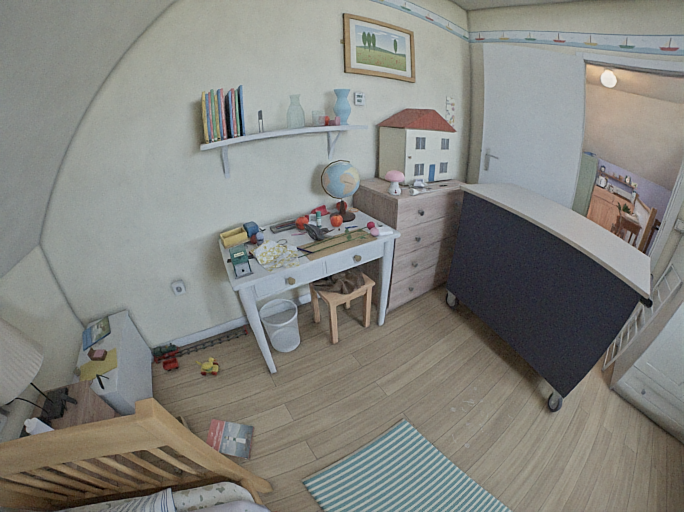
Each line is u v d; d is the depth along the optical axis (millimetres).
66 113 418
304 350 1466
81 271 850
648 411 505
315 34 1007
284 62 1028
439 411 1066
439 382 1222
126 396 720
